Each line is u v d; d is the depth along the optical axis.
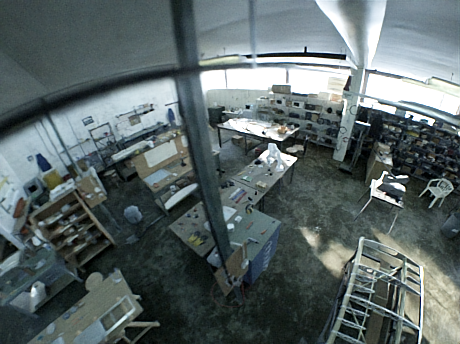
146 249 2.978
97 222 2.713
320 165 5.192
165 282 2.451
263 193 3.059
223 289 1.390
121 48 0.875
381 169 3.740
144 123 6.862
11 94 0.646
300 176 4.755
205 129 0.653
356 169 4.923
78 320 1.182
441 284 1.731
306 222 3.409
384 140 4.729
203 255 2.095
